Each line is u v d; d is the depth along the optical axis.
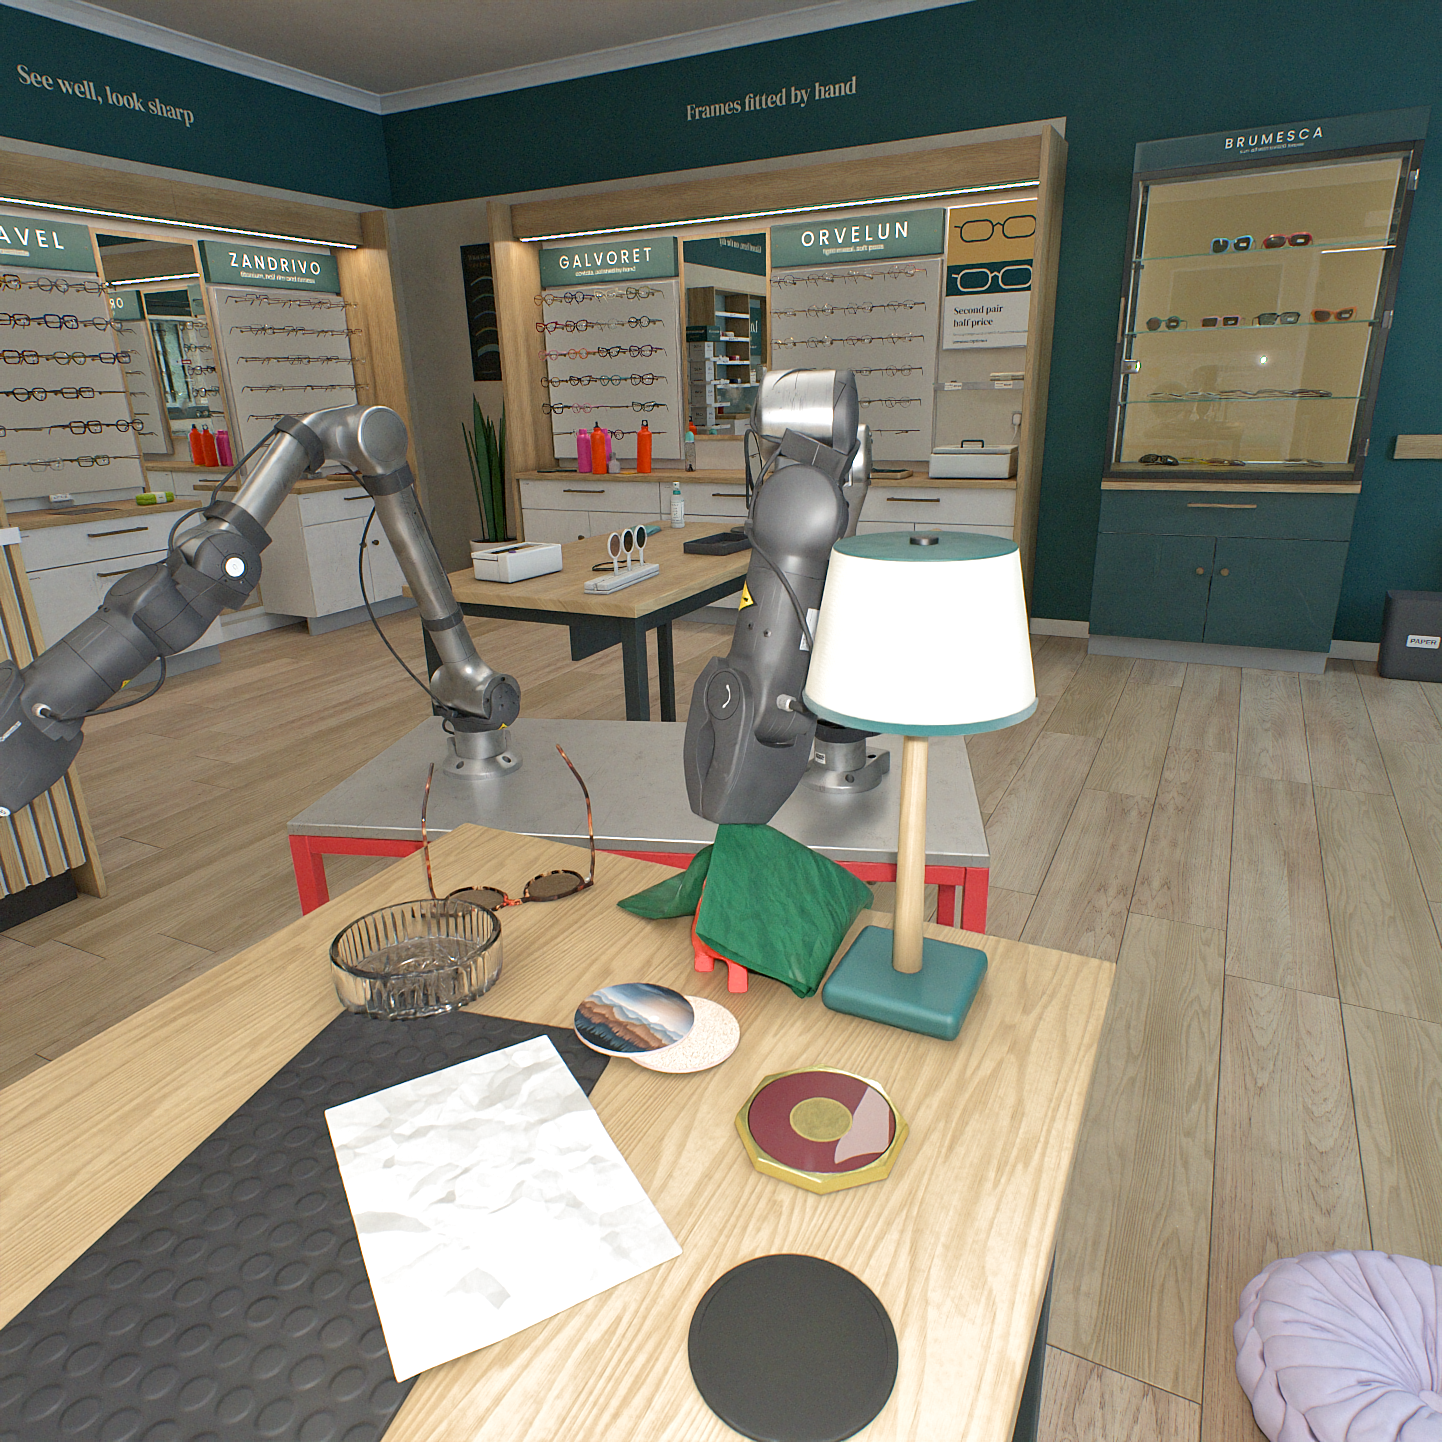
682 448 5.289
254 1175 0.585
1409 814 2.761
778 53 4.527
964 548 0.612
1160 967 2.090
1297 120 3.770
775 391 0.730
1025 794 2.963
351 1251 0.531
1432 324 3.769
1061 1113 0.620
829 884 0.812
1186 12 3.823
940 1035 0.683
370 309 5.347
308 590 5.069
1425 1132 1.628
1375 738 3.323
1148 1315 1.326
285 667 4.582
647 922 0.852
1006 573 0.598
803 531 0.729
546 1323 0.491
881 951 0.755
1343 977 2.040
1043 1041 0.686
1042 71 4.089
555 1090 0.645
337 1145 0.605
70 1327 0.494
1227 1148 1.603
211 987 0.778
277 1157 0.598
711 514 4.935
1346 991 1.994
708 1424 0.442
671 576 2.376
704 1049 0.680
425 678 4.343
